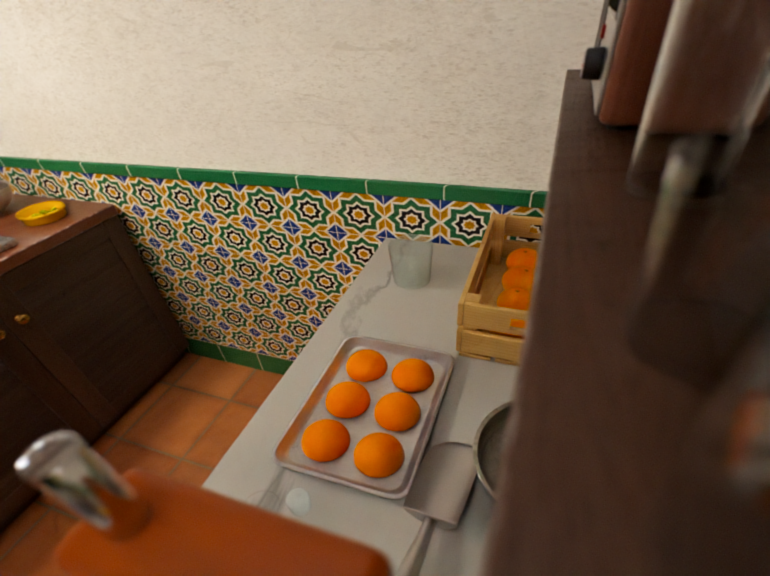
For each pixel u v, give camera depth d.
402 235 1.196
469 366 0.777
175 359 2.015
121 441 1.682
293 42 0.953
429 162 1.037
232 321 1.771
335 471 0.623
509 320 0.699
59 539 1.384
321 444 0.629
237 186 1.277
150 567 0.198
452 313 0.904
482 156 0.985
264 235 1.376
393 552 0.529
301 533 0.207
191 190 1.350
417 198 1.103
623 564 0.118
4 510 1.341
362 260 1.308
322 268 1.388
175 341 1.898
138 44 1.083
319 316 1.558
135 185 1.421
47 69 1.232
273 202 1.272
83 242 1.427
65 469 0.168
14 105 1.373
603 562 0.119
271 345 1.793
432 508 0.567
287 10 0.913
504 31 0.810
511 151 0.955
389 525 0.556
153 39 1.060
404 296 0.965
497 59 0.845
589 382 0.172
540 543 0.124
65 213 1.431
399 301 0.951
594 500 0.133
